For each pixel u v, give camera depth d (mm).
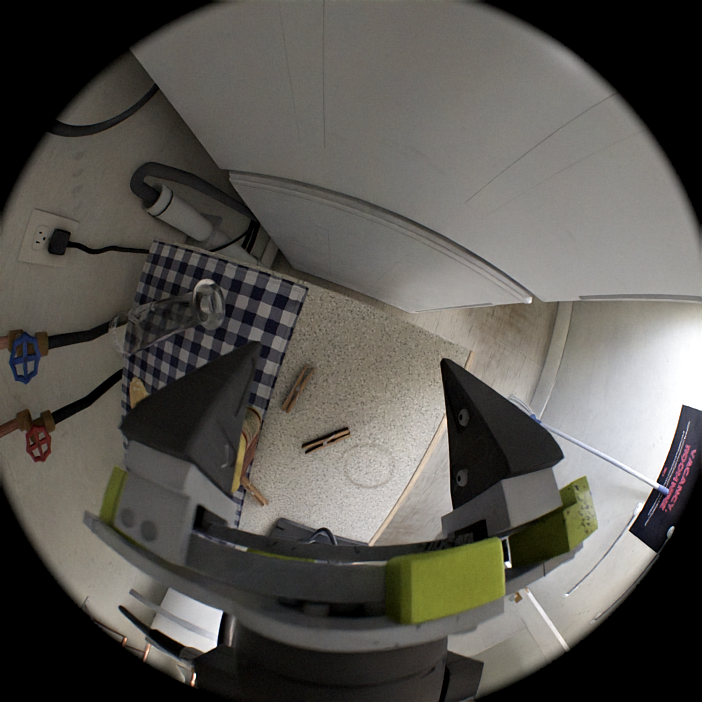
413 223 337
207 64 56
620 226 82
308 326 317
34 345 78
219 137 194
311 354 321
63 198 77
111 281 270
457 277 466
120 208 214
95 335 226
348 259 670
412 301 908
